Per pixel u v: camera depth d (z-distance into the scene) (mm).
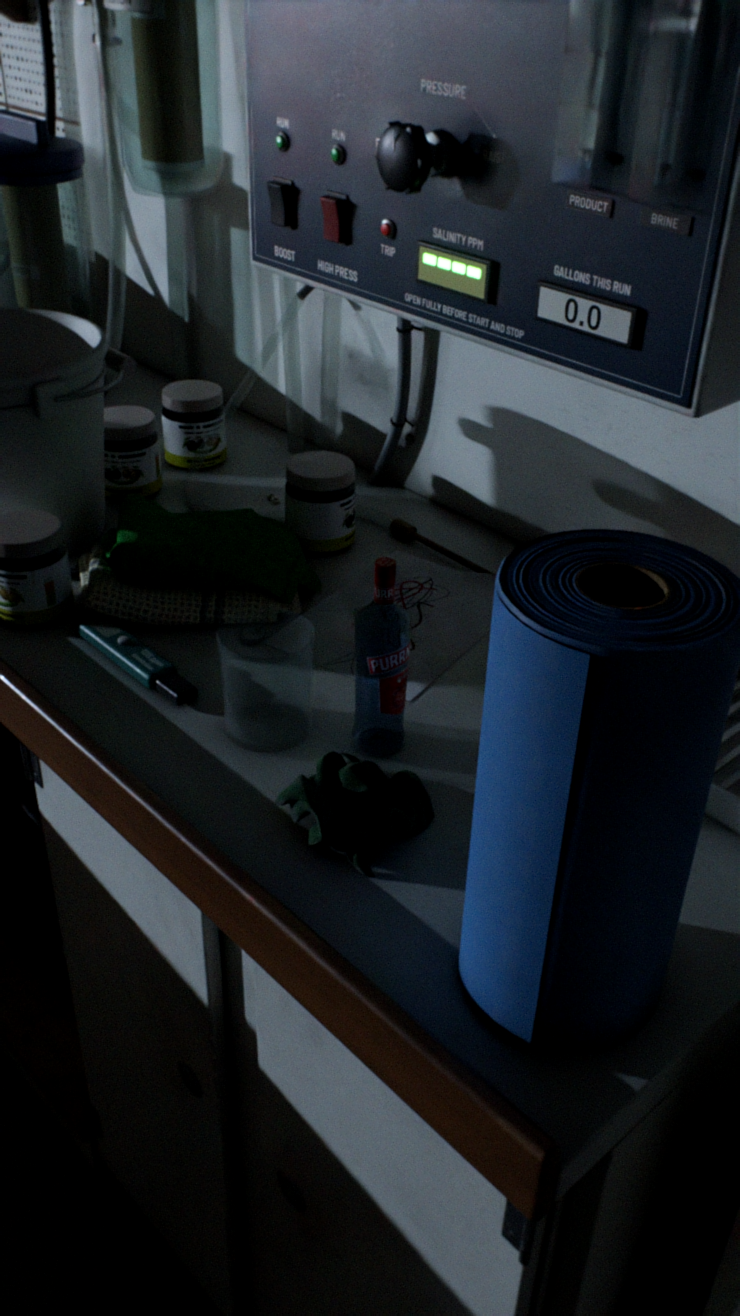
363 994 642
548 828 554
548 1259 708
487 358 1095
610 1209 671
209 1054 966
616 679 501
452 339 1120
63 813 1022
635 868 564
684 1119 699
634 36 743
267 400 1381
